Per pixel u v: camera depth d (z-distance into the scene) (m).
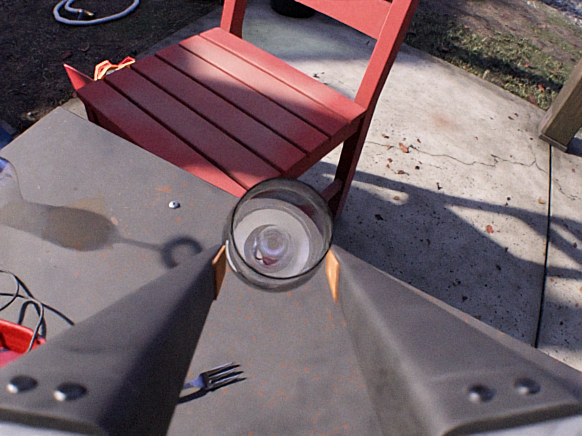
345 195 1.104
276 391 0.324
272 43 1.765
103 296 0.350
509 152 1.545
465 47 2.140
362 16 0.738
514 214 1.327
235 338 0.347
